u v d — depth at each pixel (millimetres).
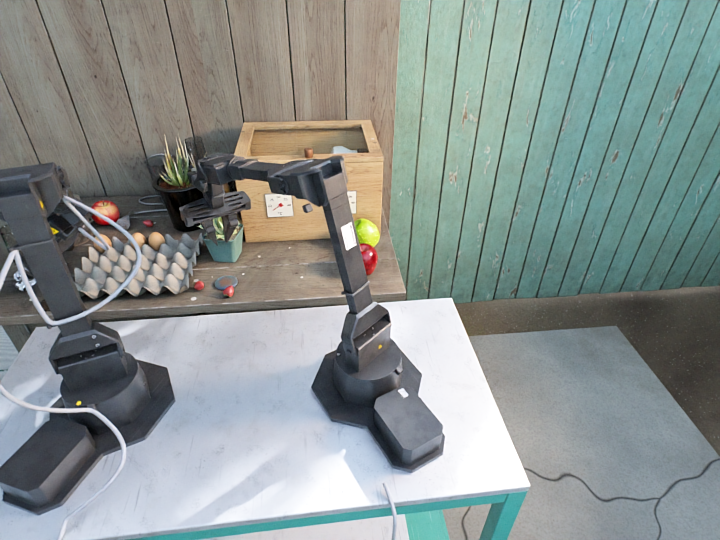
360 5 1322
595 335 2127
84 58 1323
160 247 1259
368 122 1454
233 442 797
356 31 1360
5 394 618
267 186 1247
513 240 2075
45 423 760
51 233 663
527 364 1977
